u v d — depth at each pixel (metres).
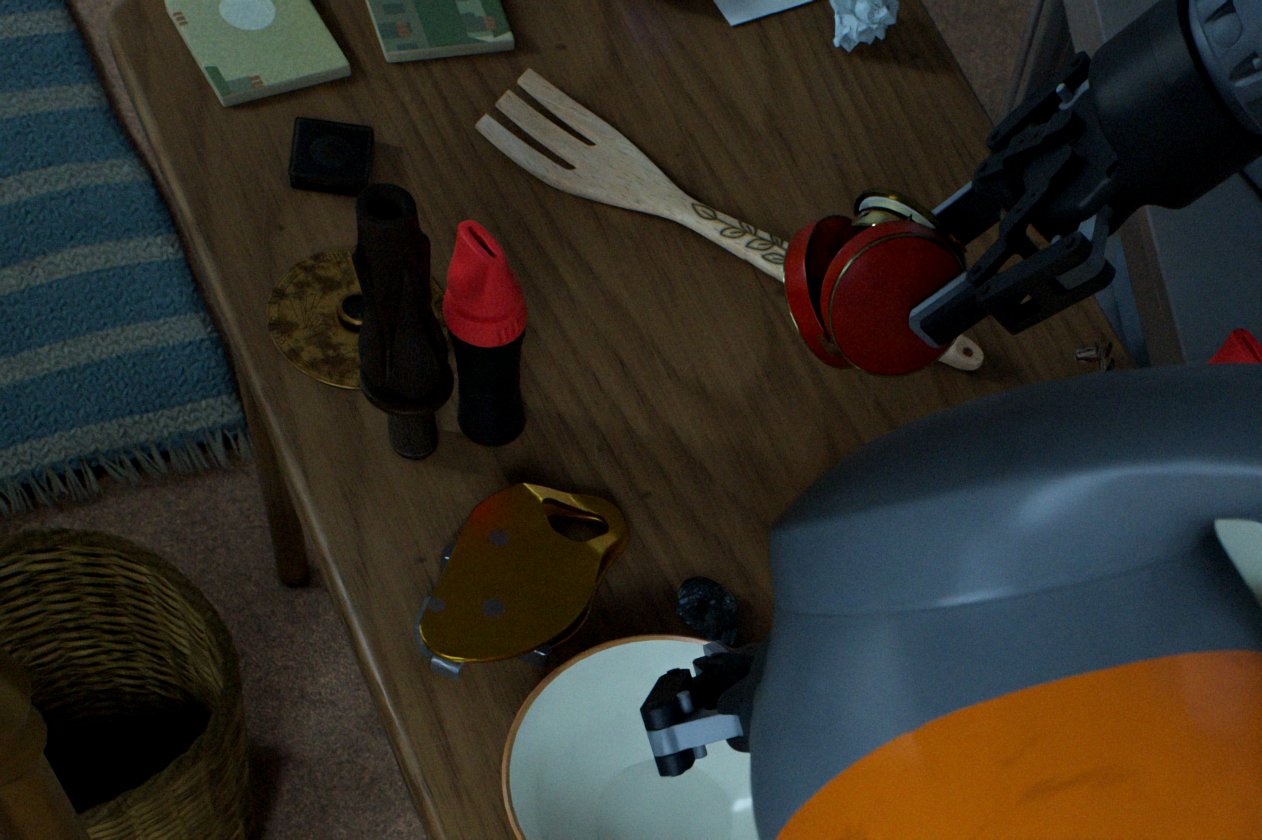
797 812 0.379
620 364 0.920
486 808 0.799
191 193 0.920
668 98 1.004
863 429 0.928
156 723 1.314
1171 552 0.368
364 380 0.828
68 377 1.460
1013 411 0.369
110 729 1.312
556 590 0.826
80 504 1.422
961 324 0.809
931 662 0.358
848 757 0.365
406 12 0.987
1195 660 0.362
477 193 0.952
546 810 0.781
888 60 1.046
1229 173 0.752
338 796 1.350
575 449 0.892
